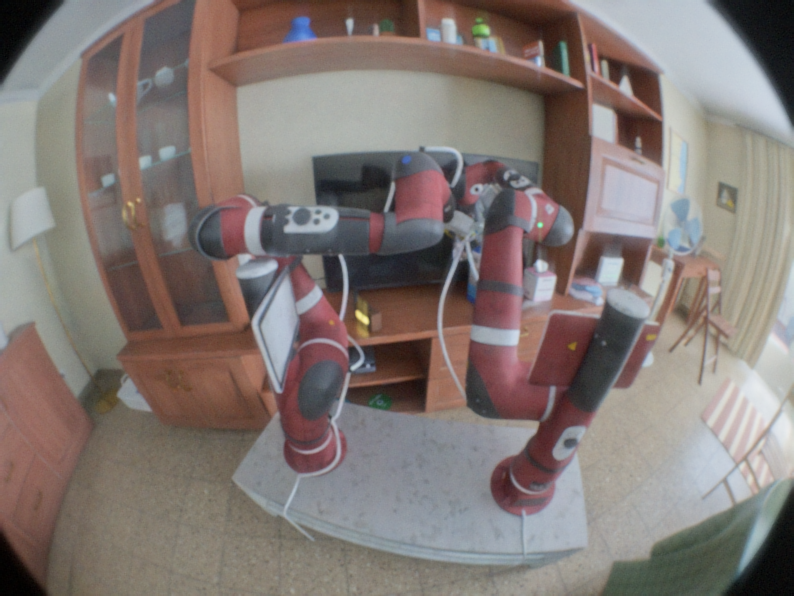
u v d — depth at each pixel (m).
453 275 1.193
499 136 1.097
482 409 0.522
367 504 0.606
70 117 0.499
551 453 0.455
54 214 0.751
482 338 0.523
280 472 0.682
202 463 0.981
